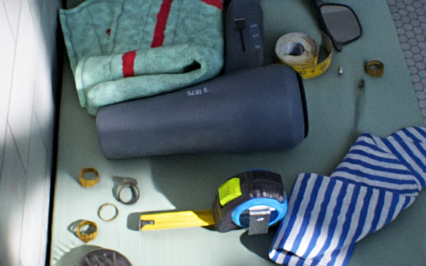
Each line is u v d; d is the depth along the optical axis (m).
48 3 0.788
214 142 0.707
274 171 0.742
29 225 0.625
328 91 0.806
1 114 0.545
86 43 0.822
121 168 0.741
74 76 0.797
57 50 0.833
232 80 0.707
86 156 0.749
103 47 0.813
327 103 0.796
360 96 0.803
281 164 0.747
